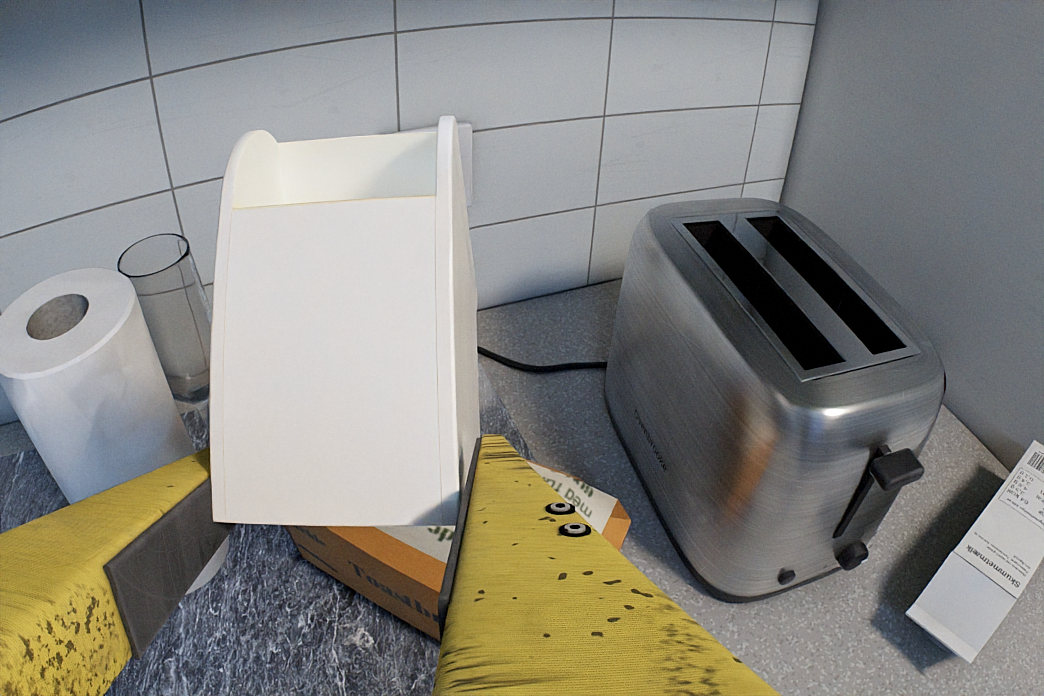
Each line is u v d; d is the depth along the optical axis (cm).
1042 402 50.3
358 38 50.0
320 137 53.8
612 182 69.0
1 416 53.8
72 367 29.8
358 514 10.5
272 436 10.6
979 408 58.1
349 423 10.7
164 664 38.5
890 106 60.8
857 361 37.8
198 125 48.5
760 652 42.3
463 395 15.2
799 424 35.3
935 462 56.1
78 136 44.0
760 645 42.7
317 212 11.3
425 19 51.2
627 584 7.2
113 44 41.3
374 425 10.7
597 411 61.0
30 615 5.6
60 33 38.6
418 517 10.5
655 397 49.1
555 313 72.1
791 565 42.4
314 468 10.6
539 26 55.5
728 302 42.1
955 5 48.9
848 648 41.9
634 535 50.6
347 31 49.2
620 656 5.8
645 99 64.4
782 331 44.3
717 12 61.1
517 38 55.4
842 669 40.6
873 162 65.3
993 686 37.4
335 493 10.5
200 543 9.8
